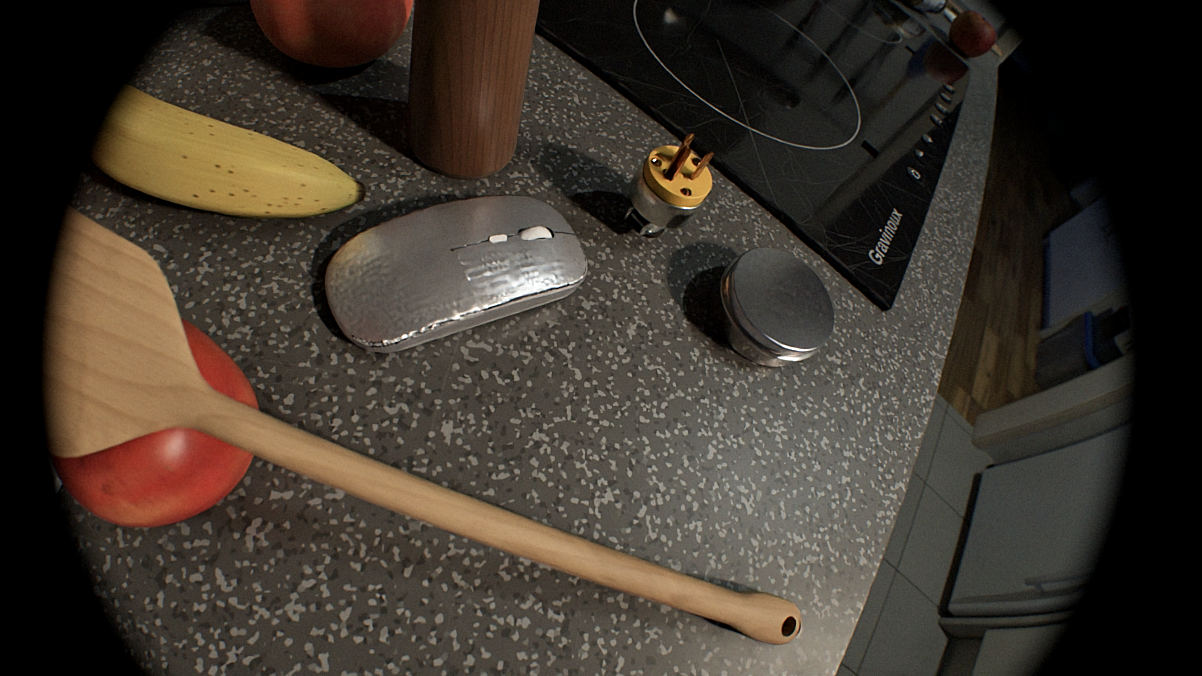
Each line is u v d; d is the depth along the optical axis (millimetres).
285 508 157
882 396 261
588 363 214
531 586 171
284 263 190
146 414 102
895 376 271
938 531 1385
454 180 232
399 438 178
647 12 340
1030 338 1994
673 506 199
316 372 178
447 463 179
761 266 239
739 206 287
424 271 183
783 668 185
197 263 179
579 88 288
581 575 146
